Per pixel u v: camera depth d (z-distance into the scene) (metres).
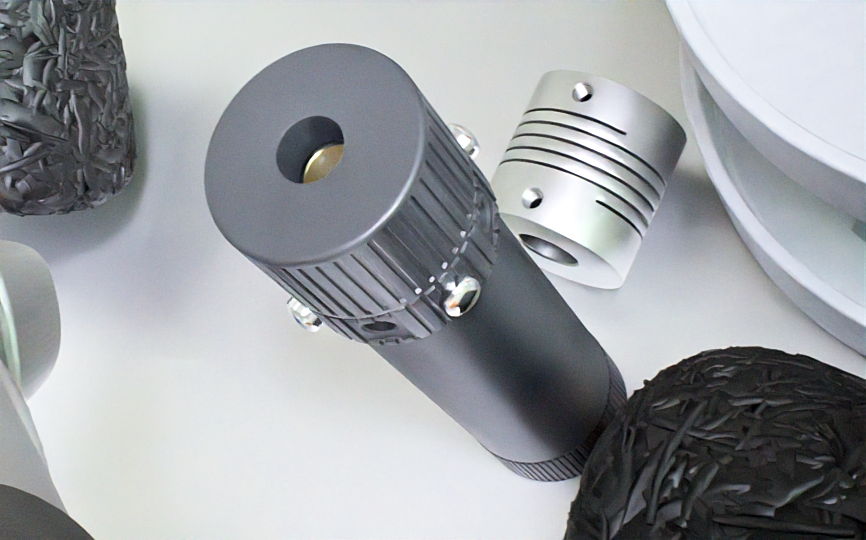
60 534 0.070
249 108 0.202
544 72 0.316
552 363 0.241
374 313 0.202
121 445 0.322
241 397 0.314
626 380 0.280
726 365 0.214
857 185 0.207
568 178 0.270
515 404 0.242
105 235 0.348
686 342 0.278
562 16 0.320
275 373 0.313
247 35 0.355
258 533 0.299
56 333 0.208
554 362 0.242
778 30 0.231
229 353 0.320
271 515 0.300
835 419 0.196
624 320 0.285
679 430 0.201
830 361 0.266
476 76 0.323
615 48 0.311
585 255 0.272
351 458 0.298
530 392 0.241
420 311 0.204
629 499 0.197
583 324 0.264
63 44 0.306
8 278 0.192
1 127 0.298
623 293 0.288
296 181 0.201
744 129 0.227
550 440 0.259
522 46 0.321
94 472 0.322
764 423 0.198
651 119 0.273
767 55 0.230
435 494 0.287
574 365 0.249
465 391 0.234
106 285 0.342
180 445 0.316
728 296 0.279
